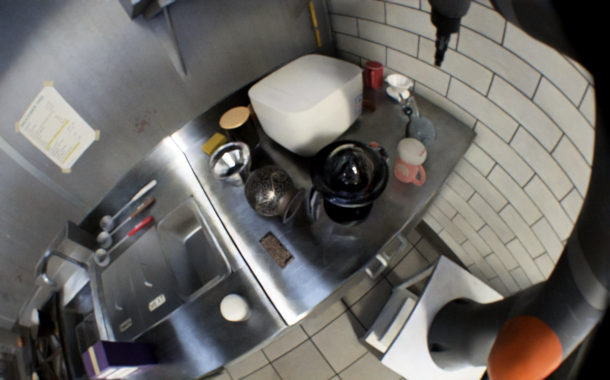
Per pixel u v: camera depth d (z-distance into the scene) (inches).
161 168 34.33
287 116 20.29
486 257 29.15
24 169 18.22
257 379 44.45
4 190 16.58
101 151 26.27
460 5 6.41
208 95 30.93
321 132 22.43
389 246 28.78
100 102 21.67
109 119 24.12
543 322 3.31
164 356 19.57
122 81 21.79
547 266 13.14
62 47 13.06
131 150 29.50
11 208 18.84
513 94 11.45
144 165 31.97
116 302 24.49
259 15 24.74
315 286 19.34
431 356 16.64
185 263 28.59
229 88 31.97
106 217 31.99
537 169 12.37
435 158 21.13
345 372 39.89
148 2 10.21
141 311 22.79
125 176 30.99
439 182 19.73
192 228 32.65
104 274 27.59
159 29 19.55
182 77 26.43
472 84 16.73
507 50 8.67
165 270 24.57
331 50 34.79
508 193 19.28
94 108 21.61
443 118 23.21
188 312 21.51
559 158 7.99
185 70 24.58
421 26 17.39
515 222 19.40
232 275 22.22
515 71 9.34
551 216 11.50
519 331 4.97
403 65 25.50
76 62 15.79
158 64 23.19
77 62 15.89
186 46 23.47
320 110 20.11
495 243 25.57
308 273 20.11
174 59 23.84
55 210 25.81
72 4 9.91
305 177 25.24
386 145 24.02
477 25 10.13
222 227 25.36
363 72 32.36
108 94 21.71
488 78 13.79
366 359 39.92
